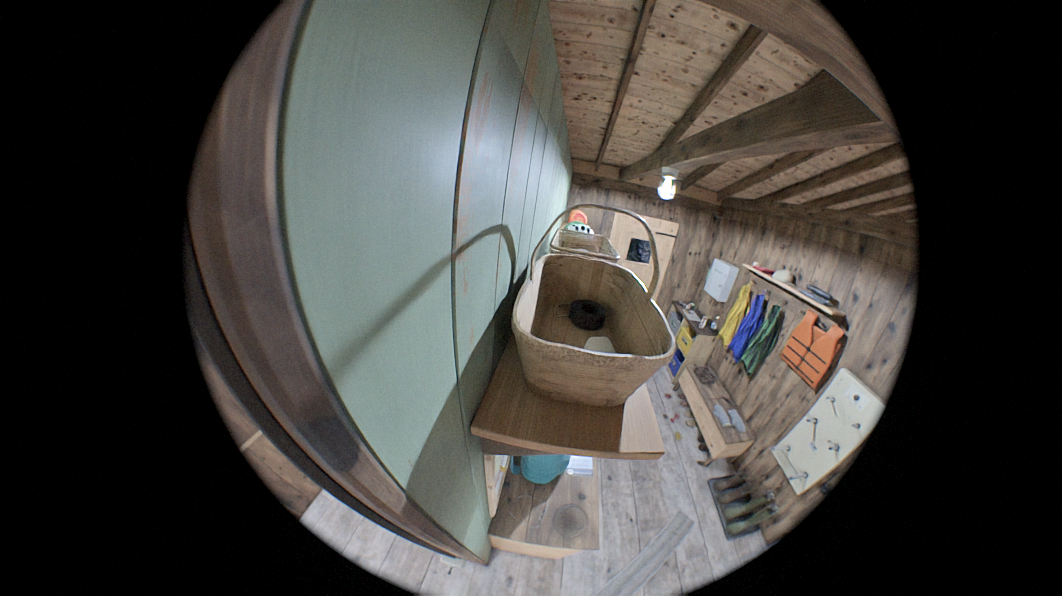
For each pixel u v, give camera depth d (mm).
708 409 1672
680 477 1301
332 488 65
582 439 236
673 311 3136
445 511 157
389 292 92
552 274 573
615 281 564
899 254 473
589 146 2438
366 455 64
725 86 1087
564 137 814
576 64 1303
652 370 241
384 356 90
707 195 2665
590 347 360
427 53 74
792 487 653
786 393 1137
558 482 765
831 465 471
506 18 127
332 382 58
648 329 347
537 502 659
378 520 93
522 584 538
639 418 272
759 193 2277
